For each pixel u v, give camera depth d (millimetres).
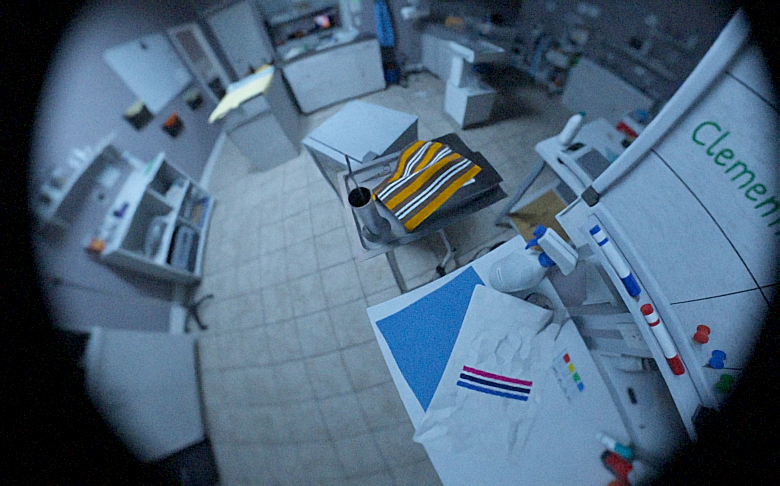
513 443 192
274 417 659
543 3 2113
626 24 1172
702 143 66
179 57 1459
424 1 2241
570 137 688
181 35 1784
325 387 839
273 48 2681
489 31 2527
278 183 1866
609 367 238
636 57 1204
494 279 393
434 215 492
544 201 1319
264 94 1383
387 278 1286
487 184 487
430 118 2315
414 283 1256
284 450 520
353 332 1071
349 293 1230
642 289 145
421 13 2175
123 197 719
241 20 2369
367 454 571
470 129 2161
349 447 595
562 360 284
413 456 564
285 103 2016
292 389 805
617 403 183
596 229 196
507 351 325
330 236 1492
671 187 107
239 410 634
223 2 1848
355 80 2479
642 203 146
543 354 305
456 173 503
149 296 734
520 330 348
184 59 1567
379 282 1272
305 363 926
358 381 876
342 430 666
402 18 2388
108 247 466
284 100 1998
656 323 105
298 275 1304
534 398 247
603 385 217
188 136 1704
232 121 1352
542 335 329
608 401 187
